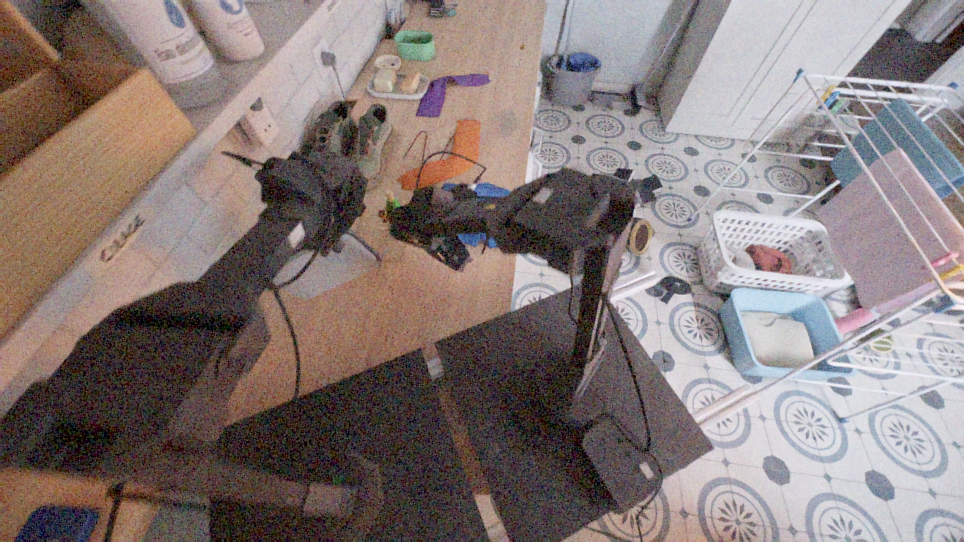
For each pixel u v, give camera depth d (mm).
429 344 721
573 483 562
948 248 932
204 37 532
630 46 2578
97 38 434
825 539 1294
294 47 554
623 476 522
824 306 1643
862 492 1378
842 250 1230
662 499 1349
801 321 1744
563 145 2483
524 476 566
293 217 345
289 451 577
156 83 364
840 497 1367
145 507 436
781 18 1939
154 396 197
